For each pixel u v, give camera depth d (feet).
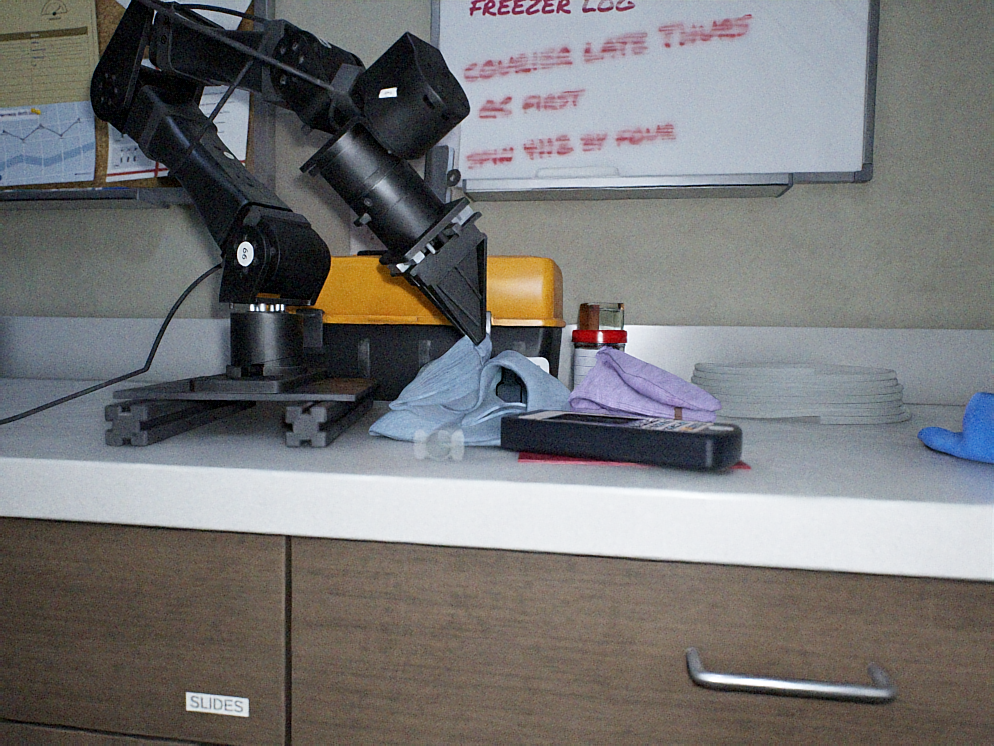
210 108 3.564
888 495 1.313
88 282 3.781
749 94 3.152
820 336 3.138
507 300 2.756
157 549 1.587
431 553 1.484
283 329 2.082
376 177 1.872
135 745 1.622
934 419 2.537
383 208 1.902
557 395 1.981
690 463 1.478
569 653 1.448
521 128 3.321
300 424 1.726
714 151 3.188
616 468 1.533
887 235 3.136
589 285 3.357
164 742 1.612
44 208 3.742
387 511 1.412
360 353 2.867
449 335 2.802
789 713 1.384
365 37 3.469
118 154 3.648
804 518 1.285
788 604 1.373
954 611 1.326
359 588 1.514
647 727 1.430
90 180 3.701
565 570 1.440
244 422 2.178
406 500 1.405
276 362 2.075
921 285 3.124
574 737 1.455
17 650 1.660
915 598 1.335
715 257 3.258
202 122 2.322
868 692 1.256
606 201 3.324
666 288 3.301
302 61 1.887
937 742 1.342
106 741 1.634
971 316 3.098
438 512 1.395
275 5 3.535
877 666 1.342
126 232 3.730
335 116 1.931
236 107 3.534
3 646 1.666
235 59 2.040
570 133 3.286
